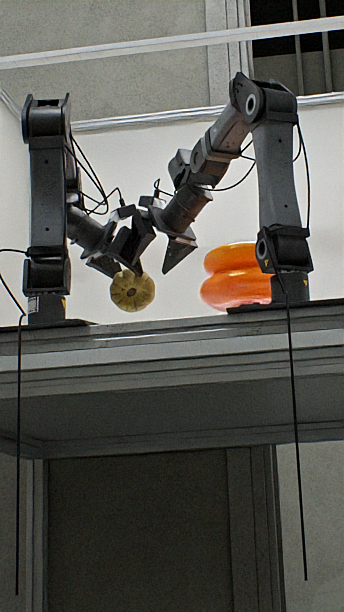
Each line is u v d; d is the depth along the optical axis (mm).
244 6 3048
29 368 1711
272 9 5916
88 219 2189
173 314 2716
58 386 1705
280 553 2607
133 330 1716
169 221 2156
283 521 5095
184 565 2585
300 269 1776
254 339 1668
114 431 2502
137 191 2832
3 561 2644
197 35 2490
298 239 1798
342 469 5131
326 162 2773
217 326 1703
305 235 1800
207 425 2483
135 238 2189
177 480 2648
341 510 5075
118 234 2183
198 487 2636
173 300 2727
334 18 2448
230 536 2581
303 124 2815
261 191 1841
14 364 1717
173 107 2952
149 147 2864
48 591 2609
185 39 2492
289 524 5087
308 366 1653
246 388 1999
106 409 2163
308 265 1786
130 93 2982
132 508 2642
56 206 1879
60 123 1891
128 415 2261
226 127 1997
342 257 2692
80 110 2986
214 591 2558
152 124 2883
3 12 3114
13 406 2065
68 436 2547
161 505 2635
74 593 2599
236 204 2778
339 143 2783
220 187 2798
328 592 4974
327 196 2746
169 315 2717
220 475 2638
